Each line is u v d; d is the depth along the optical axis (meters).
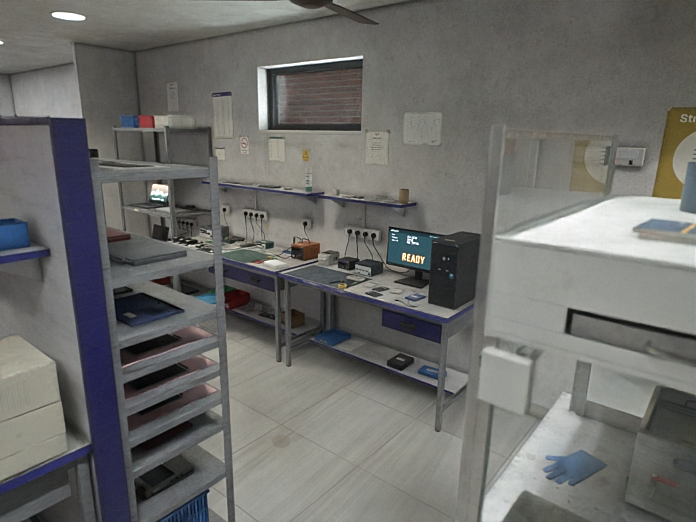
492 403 0.887
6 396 1.286
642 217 1.098
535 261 0.819
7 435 1.304
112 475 1.540
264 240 4.312
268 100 4.271
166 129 4.321
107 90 5.118
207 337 1.838
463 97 3.017
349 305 3.954
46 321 1.547
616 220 1.049
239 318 4.683
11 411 1.301
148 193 5.639
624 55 2.443
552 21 2.621
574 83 2.610
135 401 1.614
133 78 5.307
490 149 0.832
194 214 4.699
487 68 2.889
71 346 1.447
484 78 2.912
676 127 2.362
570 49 2.592
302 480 2.497
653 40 2.357
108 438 1.508
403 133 3.334
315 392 3.356
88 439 1.504
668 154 2.402
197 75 4.653
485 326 0.901
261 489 2.428
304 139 3.929
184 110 4.891
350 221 3.782
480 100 2.952
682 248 0.782
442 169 3.199
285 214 4.235
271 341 4.174
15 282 1.676
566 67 2.620
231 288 4.773
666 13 2.306
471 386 0.944
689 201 1.178
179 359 1.695
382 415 3.096
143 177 1.478
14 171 1.478
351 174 3.690
